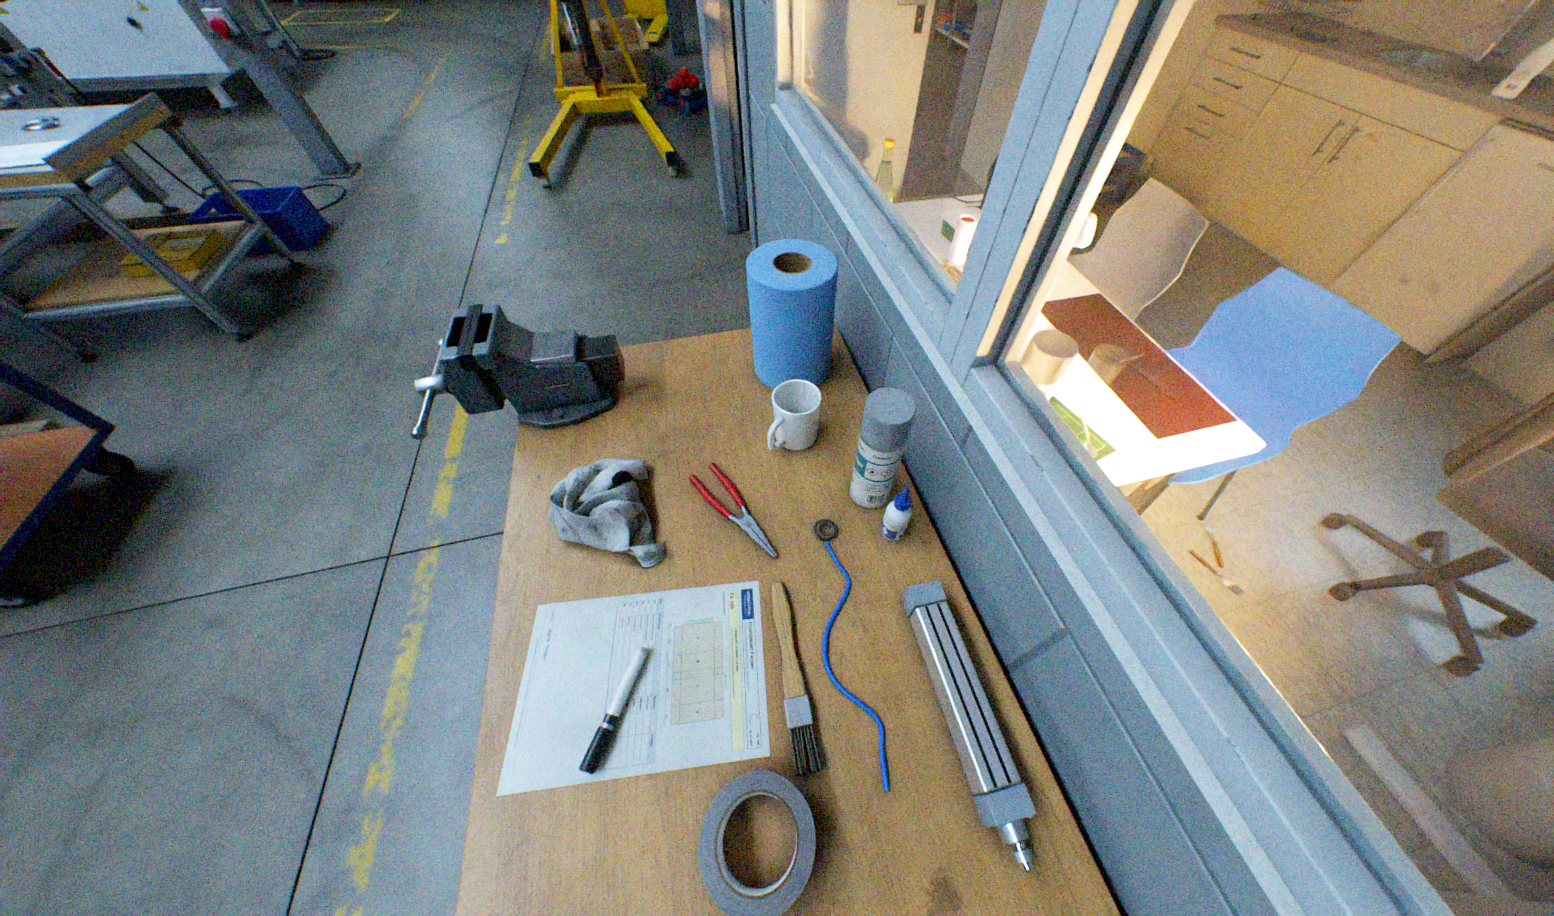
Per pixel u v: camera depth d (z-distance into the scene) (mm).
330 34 5321
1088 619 463
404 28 5552
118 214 2667
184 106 3922
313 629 1431
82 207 1710
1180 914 422
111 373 2055
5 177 1604
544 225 2907
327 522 1648
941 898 472
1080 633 479
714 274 2632
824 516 734
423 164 3377
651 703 571
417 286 2494
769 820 506
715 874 443
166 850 1119
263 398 1990
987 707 538
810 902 468
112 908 1058
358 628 1436
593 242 2802
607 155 3550
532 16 6054
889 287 784
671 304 2456
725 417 853
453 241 2770
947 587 670
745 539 707
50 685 1322
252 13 5789
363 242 2738
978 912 467
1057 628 513
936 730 562
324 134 3106
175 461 1786
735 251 2782
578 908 461
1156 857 437
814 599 654
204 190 3065
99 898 1067
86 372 2055
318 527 1636
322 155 3134
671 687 582
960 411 624
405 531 1635
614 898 466
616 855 486
